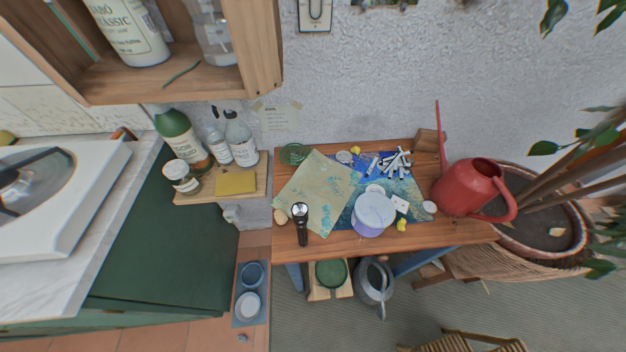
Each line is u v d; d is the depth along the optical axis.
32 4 0.279
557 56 0.556
